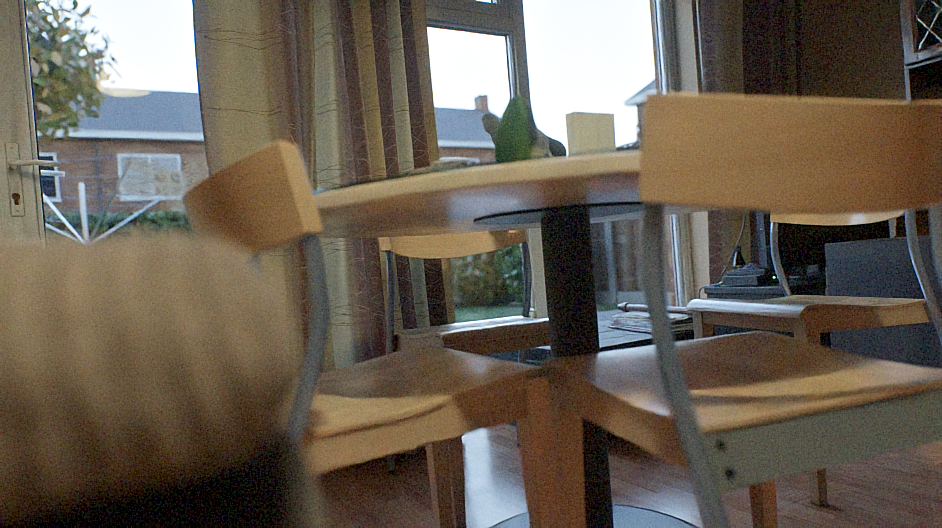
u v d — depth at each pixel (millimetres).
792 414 687
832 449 688
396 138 2185
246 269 228
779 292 2420
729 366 918
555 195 907
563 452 985
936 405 751
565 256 1259
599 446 1270
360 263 2136
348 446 799
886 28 3210
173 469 182
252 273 228
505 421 908
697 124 636
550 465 942
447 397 863
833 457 685
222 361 192
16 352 168
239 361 193
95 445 169
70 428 170
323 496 1817
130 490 188
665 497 1612
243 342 197
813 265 2751
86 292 188
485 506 1647
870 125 631
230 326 198
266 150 740
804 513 1455
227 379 192
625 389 836
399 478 1919
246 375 193
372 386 1010
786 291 2004
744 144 631
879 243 2118
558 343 1277
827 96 3494
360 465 2078
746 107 623
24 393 164
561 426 983
